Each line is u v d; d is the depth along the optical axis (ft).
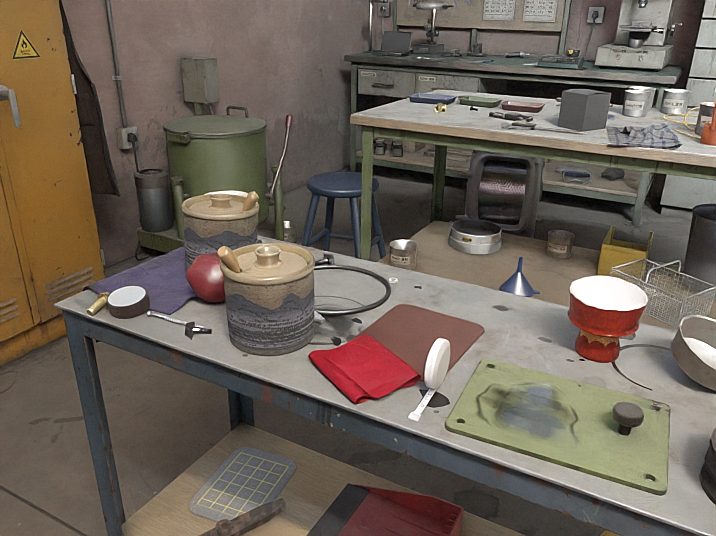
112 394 6.183
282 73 11.764
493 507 4.898
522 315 2.698
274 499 3.516
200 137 8.231
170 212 9.038
